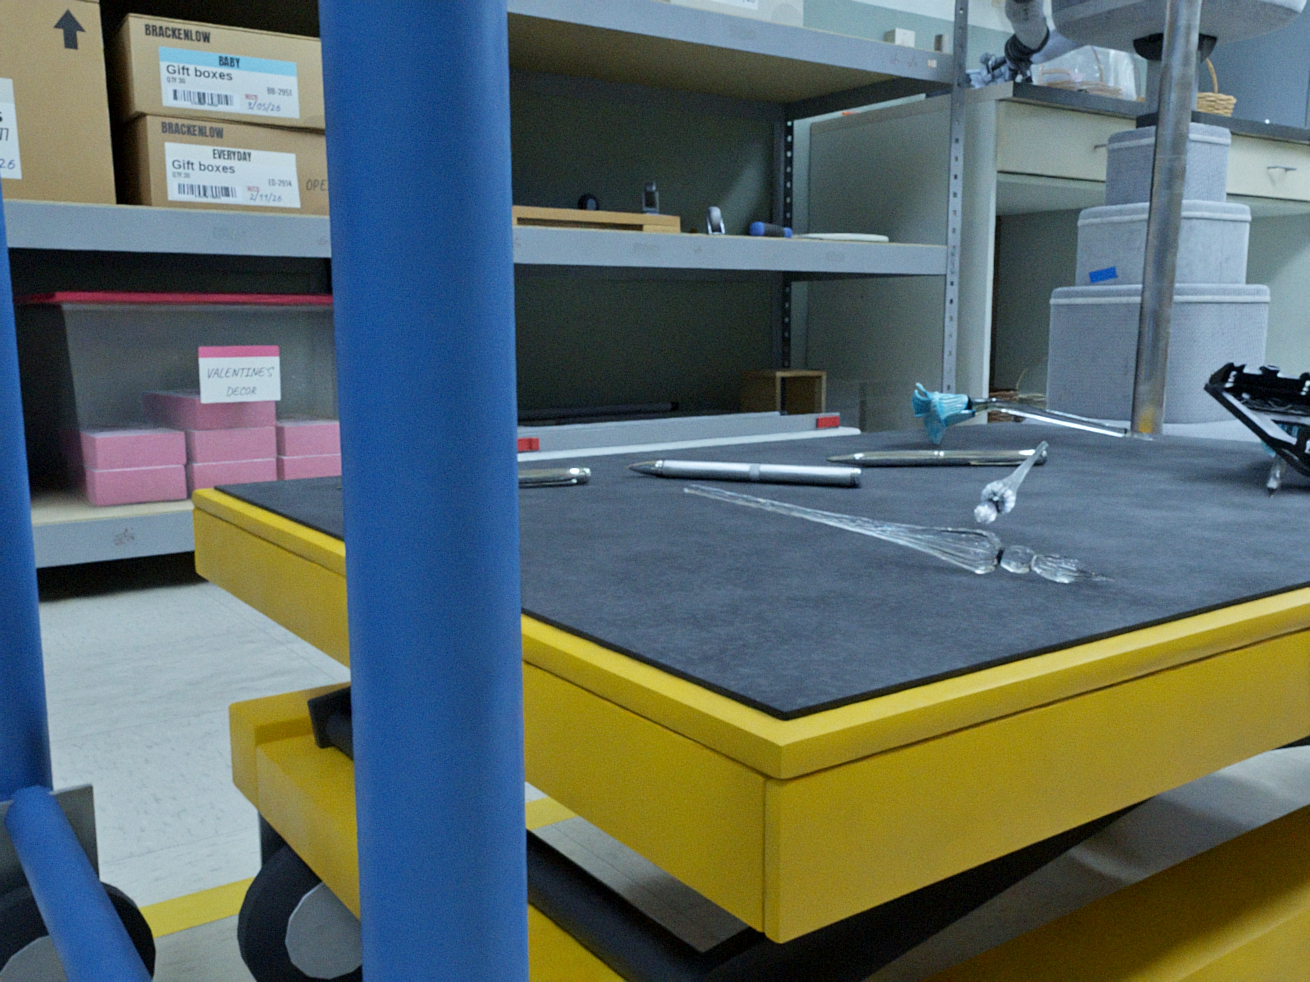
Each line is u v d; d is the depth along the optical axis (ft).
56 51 5.236
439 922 0.594
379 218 0.544
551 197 8.826
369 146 0.541
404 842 0.590
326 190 5.992
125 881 2.765
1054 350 8.438
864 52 7.852
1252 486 2.098
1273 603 1.276
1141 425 3.594
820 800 0.889
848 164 9.851
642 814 1.019
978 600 1.256
